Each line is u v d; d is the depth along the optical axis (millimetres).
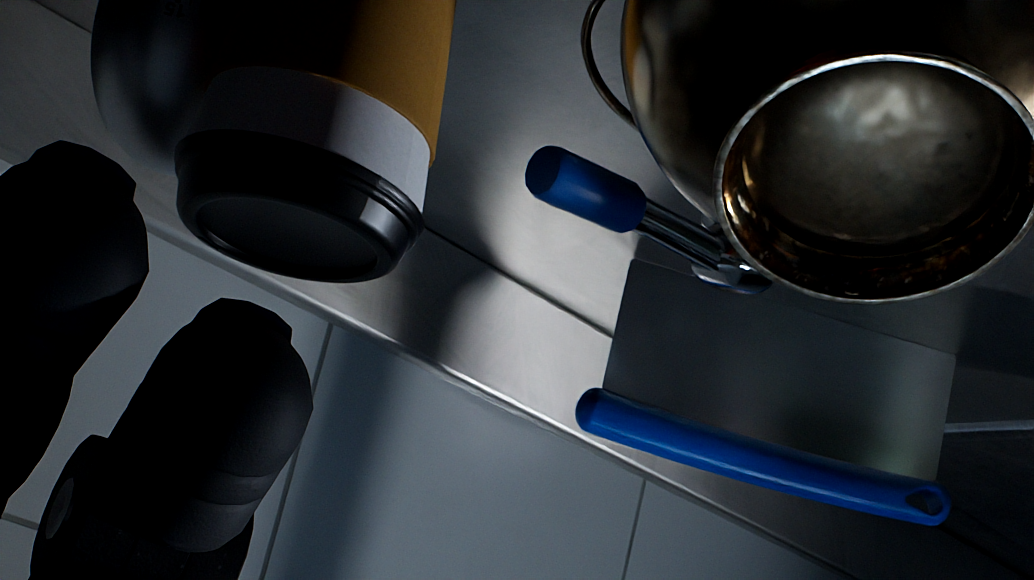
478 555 749
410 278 702
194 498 201
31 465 200
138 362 621
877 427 718
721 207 380
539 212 672
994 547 1043
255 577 659
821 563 929
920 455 722
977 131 373
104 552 201
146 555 204
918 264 404
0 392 192
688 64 374
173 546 204
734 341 706
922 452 723
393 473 713
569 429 774
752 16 360
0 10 567
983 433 821
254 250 462
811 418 710
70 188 186
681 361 697
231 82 429
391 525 712
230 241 458
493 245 716
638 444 681
